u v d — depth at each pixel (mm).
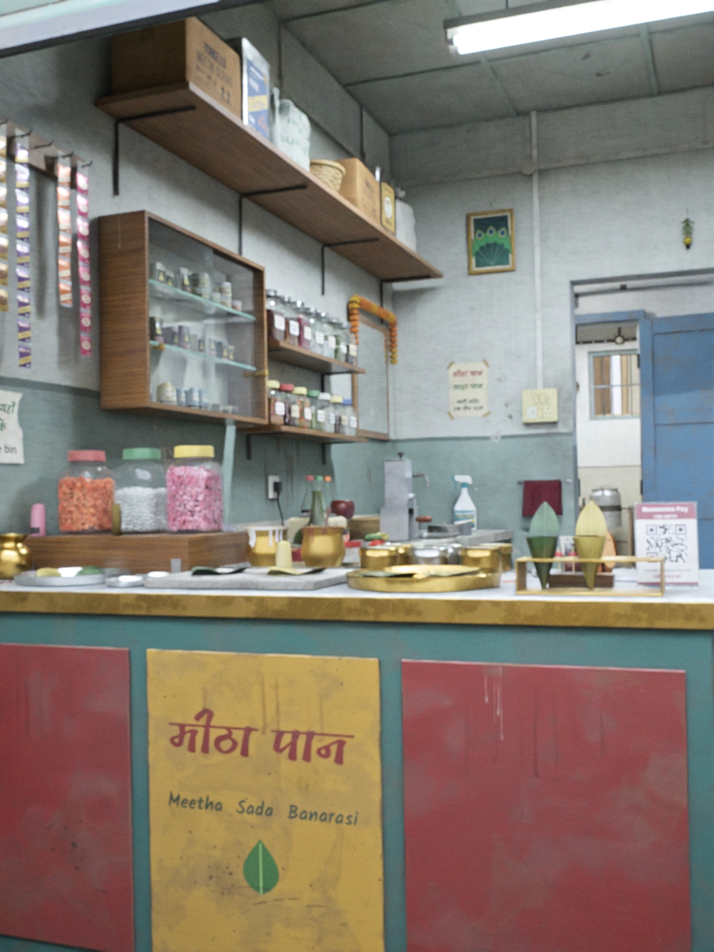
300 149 3407
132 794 1879
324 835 1733
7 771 1971
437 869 1662
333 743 1729
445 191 5037
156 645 1864
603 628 1580
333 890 1727
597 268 4770
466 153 5001
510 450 4909
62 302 2500
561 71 4414
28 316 2375
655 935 1539
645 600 1548
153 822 1853
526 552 4876
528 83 4538
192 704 1827
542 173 4866
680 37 4100
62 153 2514
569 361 4811
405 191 5111
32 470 2441
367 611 1704
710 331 5788
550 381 4844
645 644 1557
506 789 1623
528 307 4885
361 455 4635
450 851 1655
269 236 3752
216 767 1808
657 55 4267
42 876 1939
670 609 1532
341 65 4313
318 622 1750
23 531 2404
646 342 5944
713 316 5776
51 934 1931
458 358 5005
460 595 1656
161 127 2873
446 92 4624
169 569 2188
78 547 2272
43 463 2481
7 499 2353
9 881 1967
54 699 1933
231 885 1795
